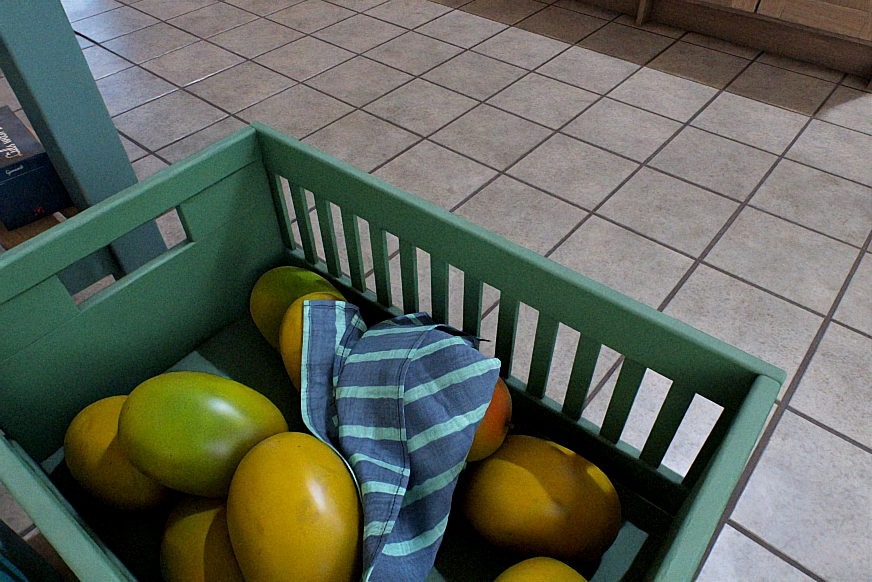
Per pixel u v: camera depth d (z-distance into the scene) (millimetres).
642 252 1025
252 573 360
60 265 462
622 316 397
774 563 662
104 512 496
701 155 1233
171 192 512
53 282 466
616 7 1767
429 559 401
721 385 377
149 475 419
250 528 362
